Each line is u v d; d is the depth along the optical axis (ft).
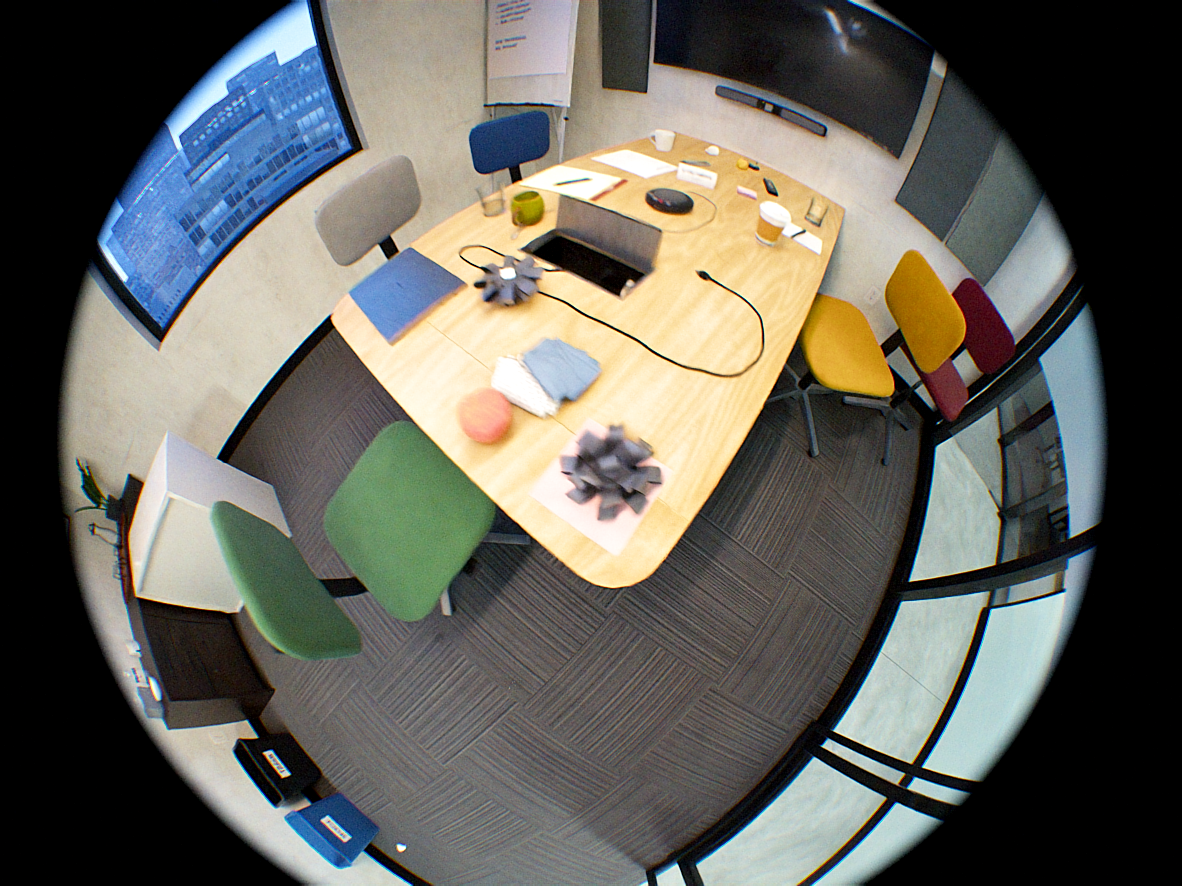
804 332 3.028
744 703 2.920
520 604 3.562
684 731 2.836
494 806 2.332
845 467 4.086
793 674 2.999
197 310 2.435
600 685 3.155
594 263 2.673
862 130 1.788
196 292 2.361
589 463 1.592
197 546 2.132
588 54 3.174
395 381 1.905
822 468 4.099
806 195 3.150
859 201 2.884
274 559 1.498
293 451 4.378
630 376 1.866
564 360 1.829
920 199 1.946
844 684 2.724
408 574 2.331
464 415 1.533
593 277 2.822
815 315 3.103
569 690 3.135
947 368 2.732
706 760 2.611
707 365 1.893
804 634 3.210
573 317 2.051
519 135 3.707
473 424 1.522
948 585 2.026
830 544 3.660
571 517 1.559
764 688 2.975
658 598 3.558
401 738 2.712
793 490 3.996
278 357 4.597
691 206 2.544
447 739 2.783
